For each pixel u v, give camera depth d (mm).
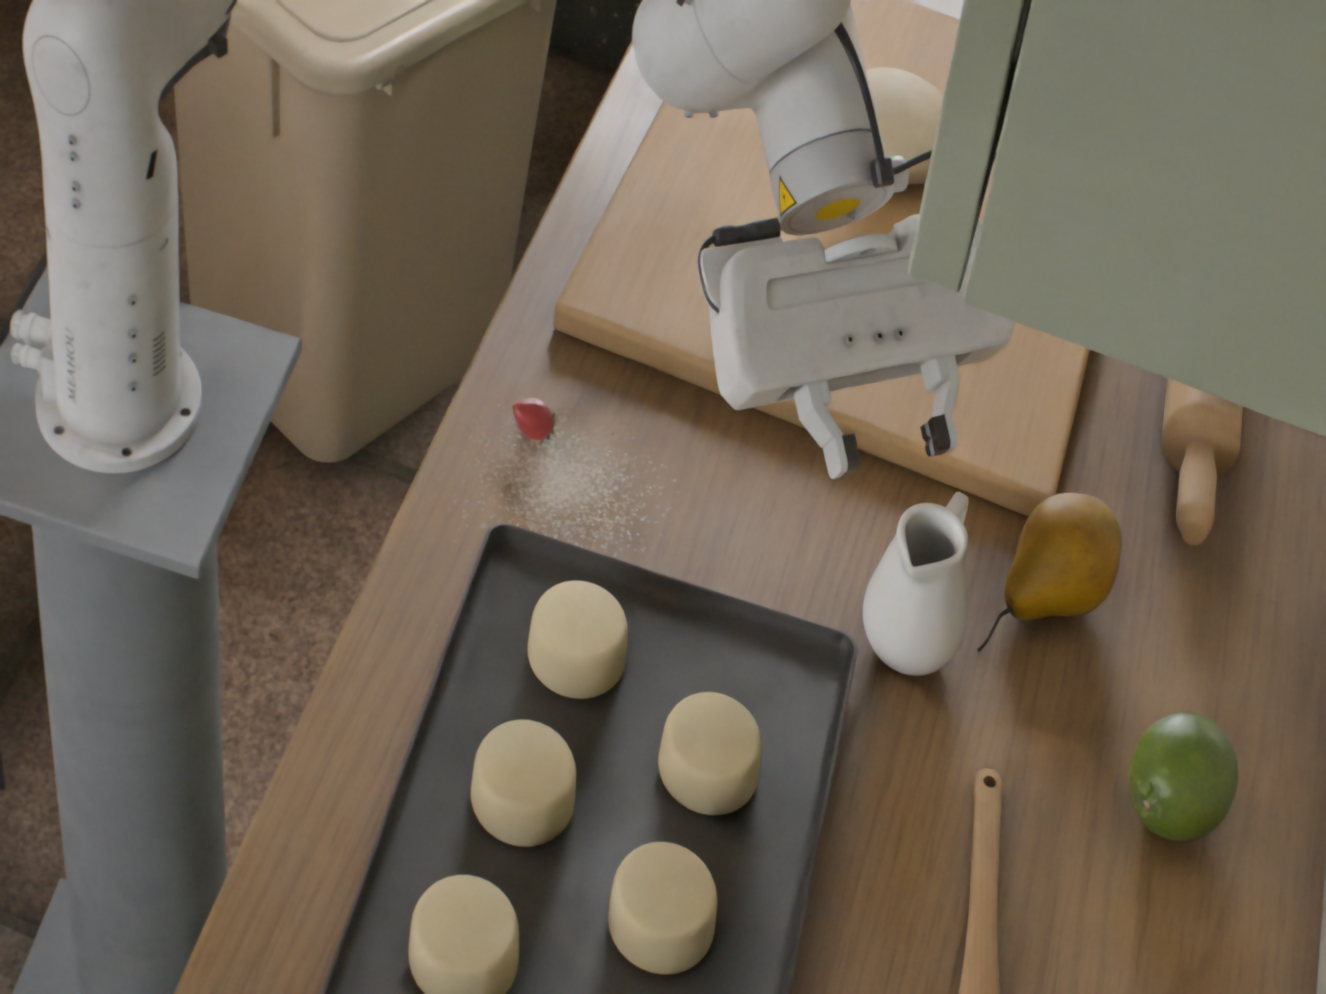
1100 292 682
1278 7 617
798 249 1314
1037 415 1484
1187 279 673
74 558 1511
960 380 1489
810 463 1435
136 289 1419
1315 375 681
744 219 1551
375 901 1136
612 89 1653
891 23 1758
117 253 1394
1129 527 1464
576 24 3280
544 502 1358
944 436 1343
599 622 1260
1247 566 1465
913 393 1470
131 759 1628
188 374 1543
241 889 1125
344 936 1106
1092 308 686
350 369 2574
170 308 1461
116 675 1575
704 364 1445
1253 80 631
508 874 1168
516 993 1121
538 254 1509
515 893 1161
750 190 1574
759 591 1351
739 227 1315
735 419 1446
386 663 1247
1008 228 676
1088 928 1239
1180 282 674
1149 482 1498
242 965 1096
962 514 1336
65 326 1432
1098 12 631
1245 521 1494
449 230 2607
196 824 1715
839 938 1196
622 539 1353
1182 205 659
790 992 1166
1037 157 661
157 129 1367
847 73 1336
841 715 1282
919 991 1185
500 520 1340
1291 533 1497
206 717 1669
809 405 1307
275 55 2291
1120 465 1502
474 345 2787
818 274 1320
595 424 1413
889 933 1206
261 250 2519
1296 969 1252
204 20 1381
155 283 1430
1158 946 1241
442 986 1094
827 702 1299
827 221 1372
